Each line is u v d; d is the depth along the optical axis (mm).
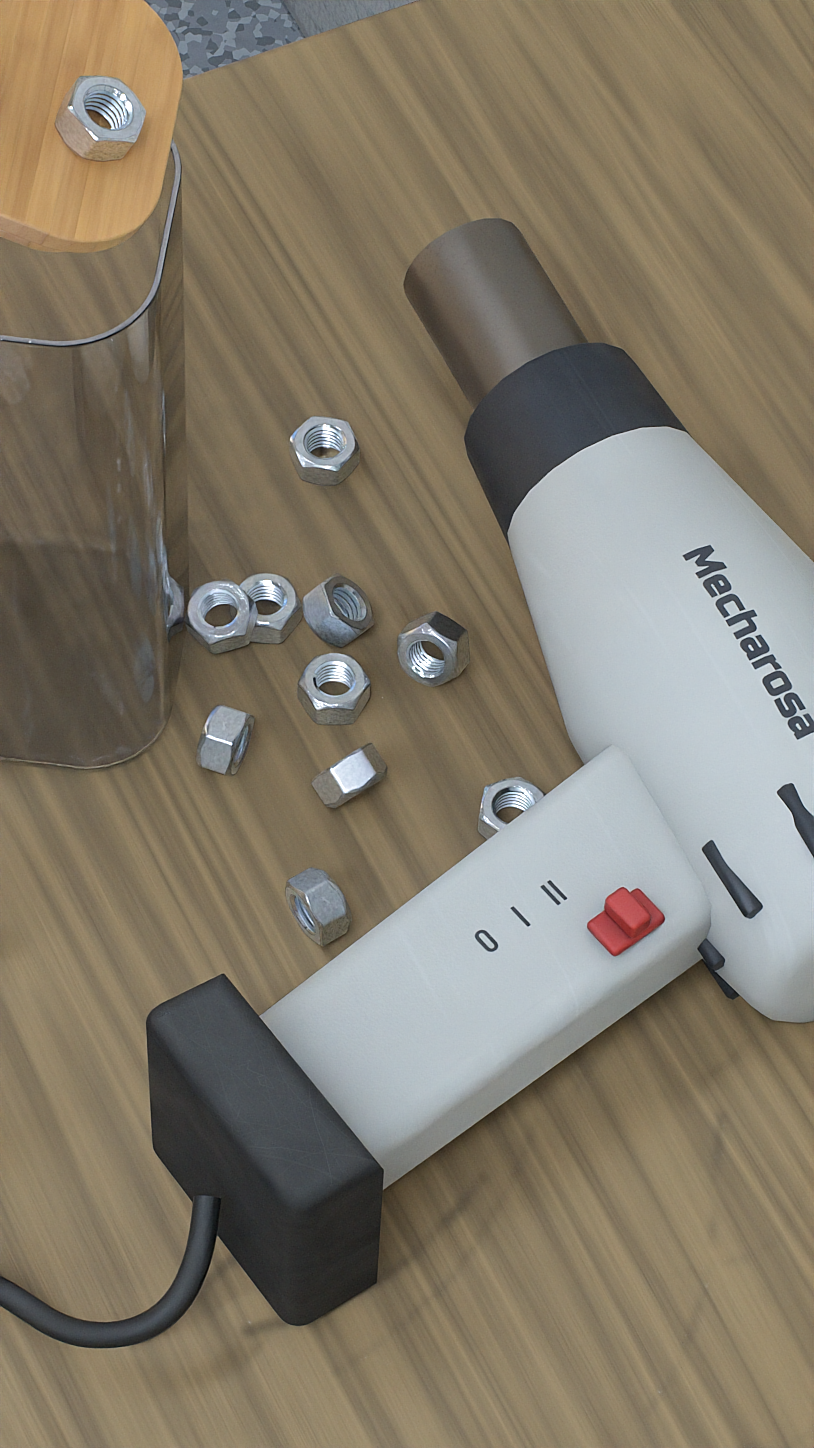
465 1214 1114
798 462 1239
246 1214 1064
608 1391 1089
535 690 1197
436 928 1091
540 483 1157
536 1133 1127
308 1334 1095
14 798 1174
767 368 1257
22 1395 1084
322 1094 1045
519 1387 1089
